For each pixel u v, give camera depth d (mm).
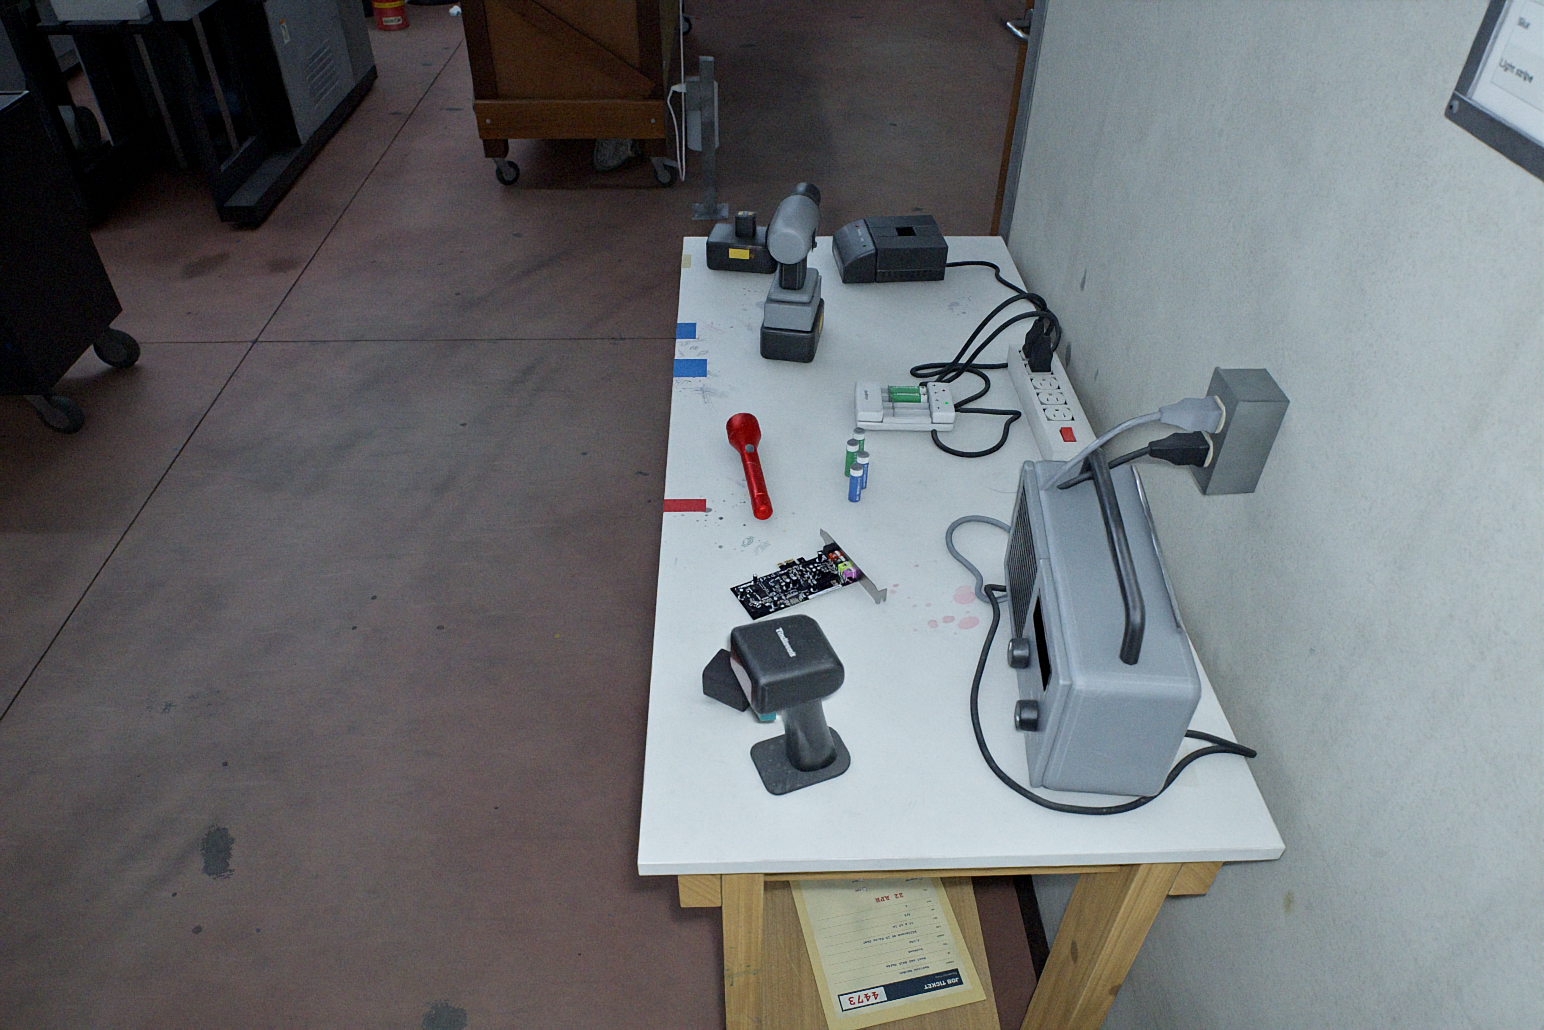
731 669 969
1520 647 639
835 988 1462
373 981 1684
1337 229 831
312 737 2062
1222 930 1044
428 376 3088
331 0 4531
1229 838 879
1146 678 813
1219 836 881
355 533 2538
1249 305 977
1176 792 915
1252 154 966
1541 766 622
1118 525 882
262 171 4032
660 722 969
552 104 3908
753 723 969
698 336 1513
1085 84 1423
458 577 2423
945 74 5379
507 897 1803
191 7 3382
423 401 2985
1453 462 698
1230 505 1020
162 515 2582
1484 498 669
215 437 2839
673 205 4058
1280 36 912
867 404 1324
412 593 2380
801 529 1184
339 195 4104
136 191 4124
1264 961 959
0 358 2629
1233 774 930
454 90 5098
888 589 1110
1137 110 1241
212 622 2301
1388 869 773
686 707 983
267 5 3900
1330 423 845
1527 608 633
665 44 4496
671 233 3863
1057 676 824
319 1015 1640
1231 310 1013
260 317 3350
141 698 2131
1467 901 687
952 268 1690
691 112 4409
